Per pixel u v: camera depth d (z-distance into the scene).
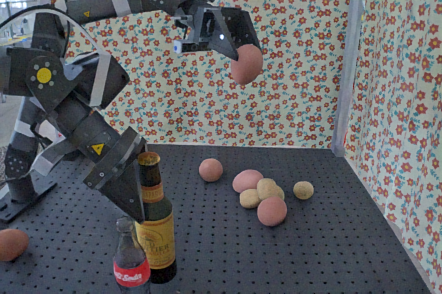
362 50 0.877
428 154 0.570
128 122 1.068
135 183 0.461
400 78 0.663
